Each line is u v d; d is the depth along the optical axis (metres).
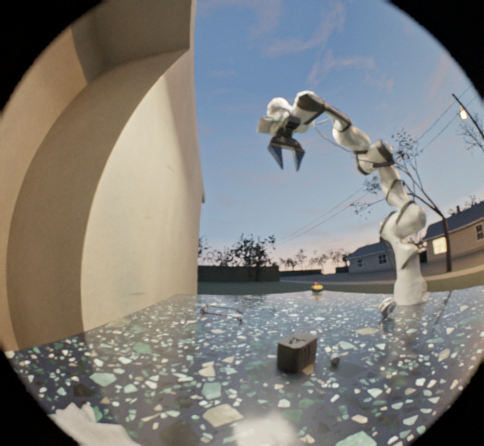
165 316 0.526
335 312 0.558
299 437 0.061
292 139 0.470
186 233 1.762
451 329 0.096
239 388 0.166
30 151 0.255
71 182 0.327
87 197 0.330
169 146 0.927
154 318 0.477
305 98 0.413
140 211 0.655
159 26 0.396
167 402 0.112
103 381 0.100
